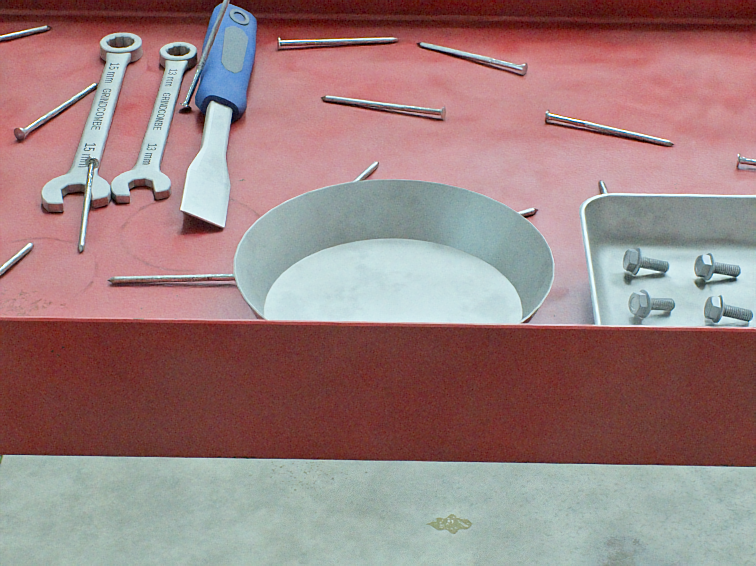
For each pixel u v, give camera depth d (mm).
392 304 838
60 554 1877
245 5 1130
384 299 842
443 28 1121
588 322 853
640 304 820
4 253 900
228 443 765
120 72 1053
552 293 873
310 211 872
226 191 944
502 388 745
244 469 1994
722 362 736
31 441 766
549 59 1086
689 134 1008
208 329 731
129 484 1971
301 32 1115
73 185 947
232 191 953
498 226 864
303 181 962
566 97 1044
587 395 747
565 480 1982
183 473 1988
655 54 1092
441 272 861
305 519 1925
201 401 752
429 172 971
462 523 1921
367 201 882
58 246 906
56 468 1994
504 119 1022
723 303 818
